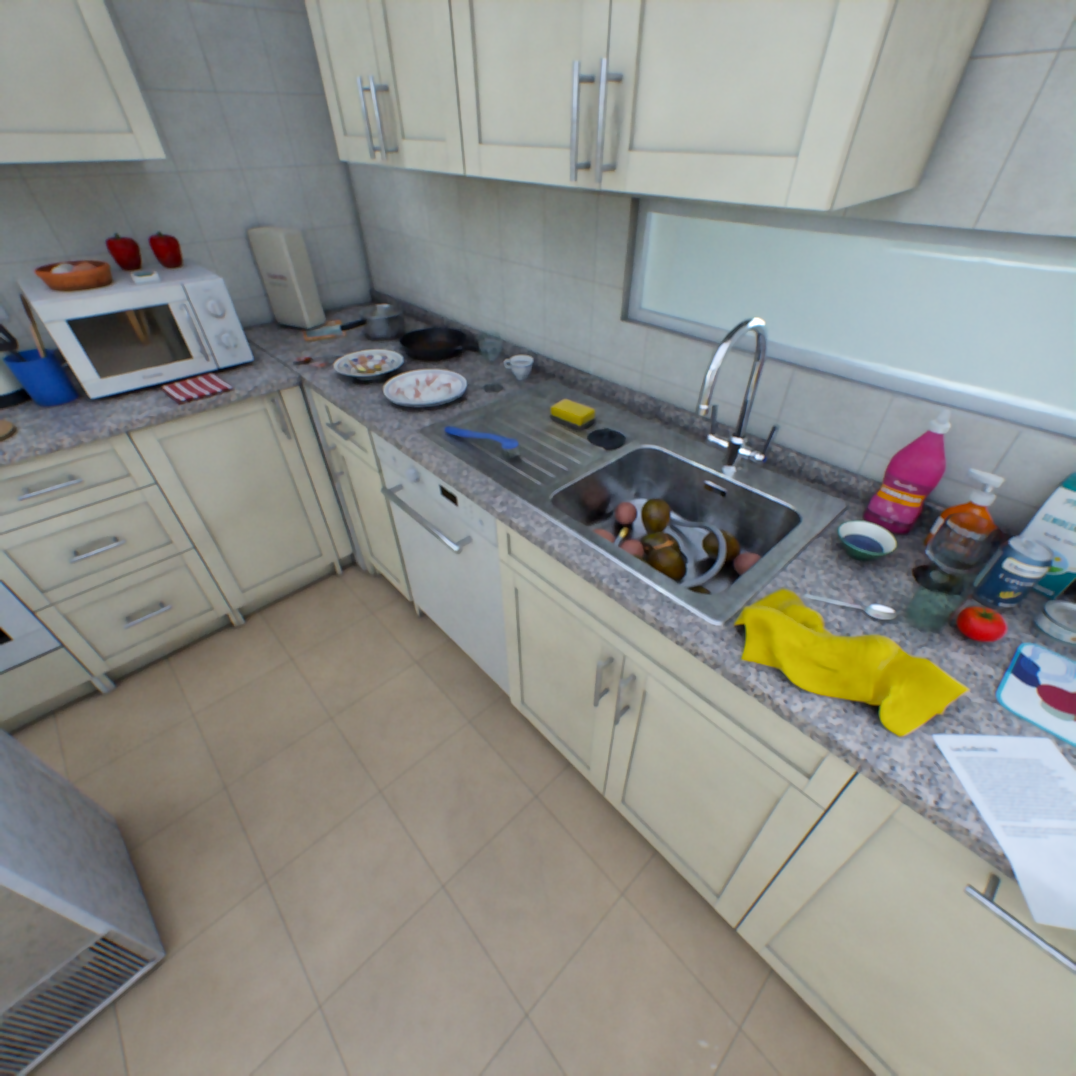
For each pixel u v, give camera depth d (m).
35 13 1.238
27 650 1.579
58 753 1.652
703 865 1.187
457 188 1.656
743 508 1.200
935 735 0.704
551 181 0.983
